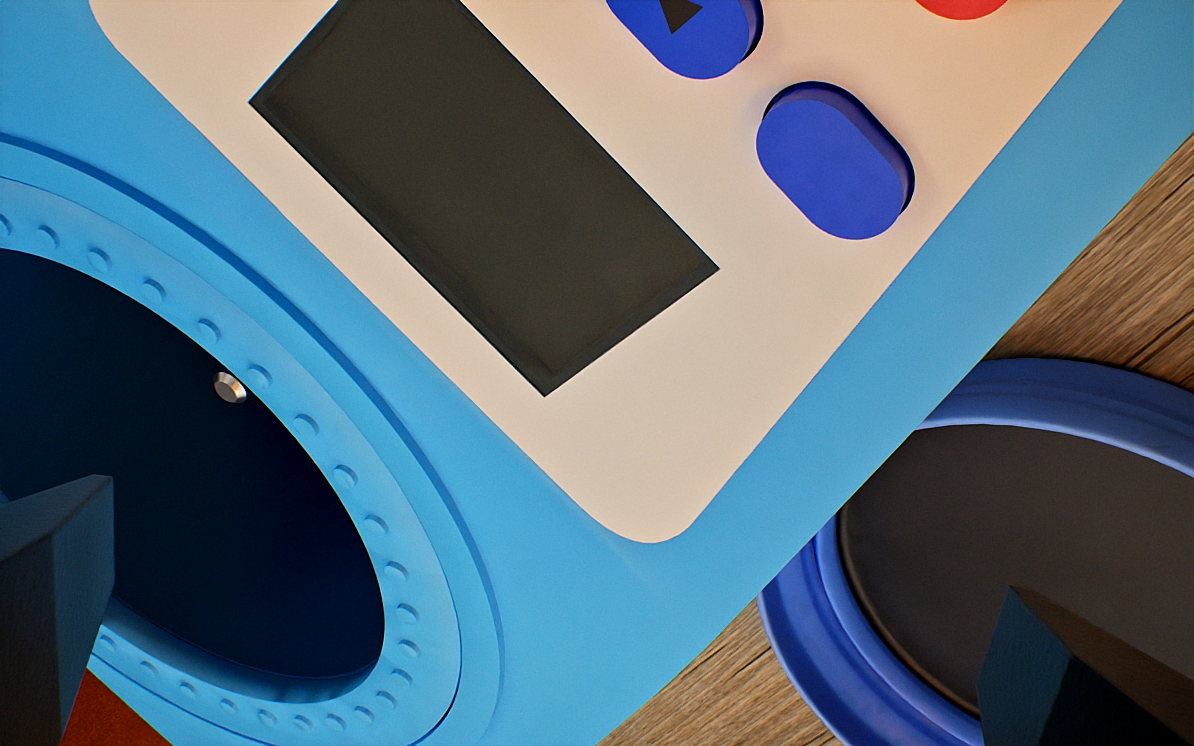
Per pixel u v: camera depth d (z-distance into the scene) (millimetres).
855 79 145
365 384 189
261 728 259
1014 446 440
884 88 144
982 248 149
